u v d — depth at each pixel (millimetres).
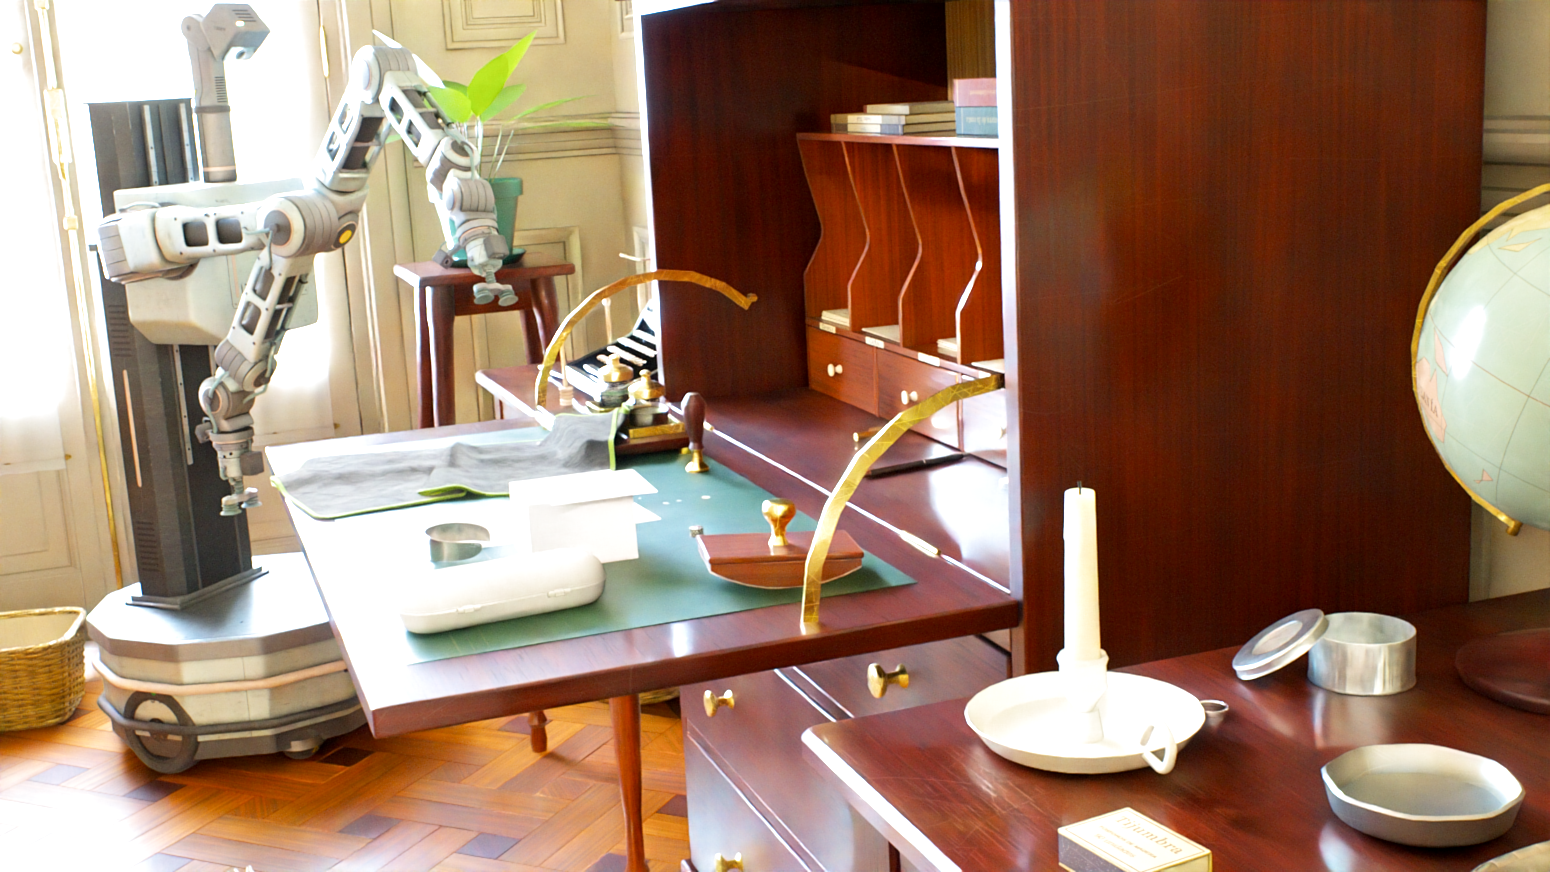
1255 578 1356
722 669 1213
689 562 1431
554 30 3893
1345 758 952
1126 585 1315
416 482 1765
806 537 1391
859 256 2177
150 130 3040
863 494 1632
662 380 2148
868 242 2023
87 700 3462
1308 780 979
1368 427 1368
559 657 1213
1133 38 1236
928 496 1611
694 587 1360
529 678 1173
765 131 2133
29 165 3623
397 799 2892
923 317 1903
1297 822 927
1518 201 1077
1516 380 999
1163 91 1252
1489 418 1018
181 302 2934
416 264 3605
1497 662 1099
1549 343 986
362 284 3902
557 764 3005
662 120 2085
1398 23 1312
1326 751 1018
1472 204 1365
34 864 2717
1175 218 1274
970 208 1740
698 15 2078
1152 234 1269
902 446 1830
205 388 2789
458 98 3308
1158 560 1321
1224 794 967
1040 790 985
